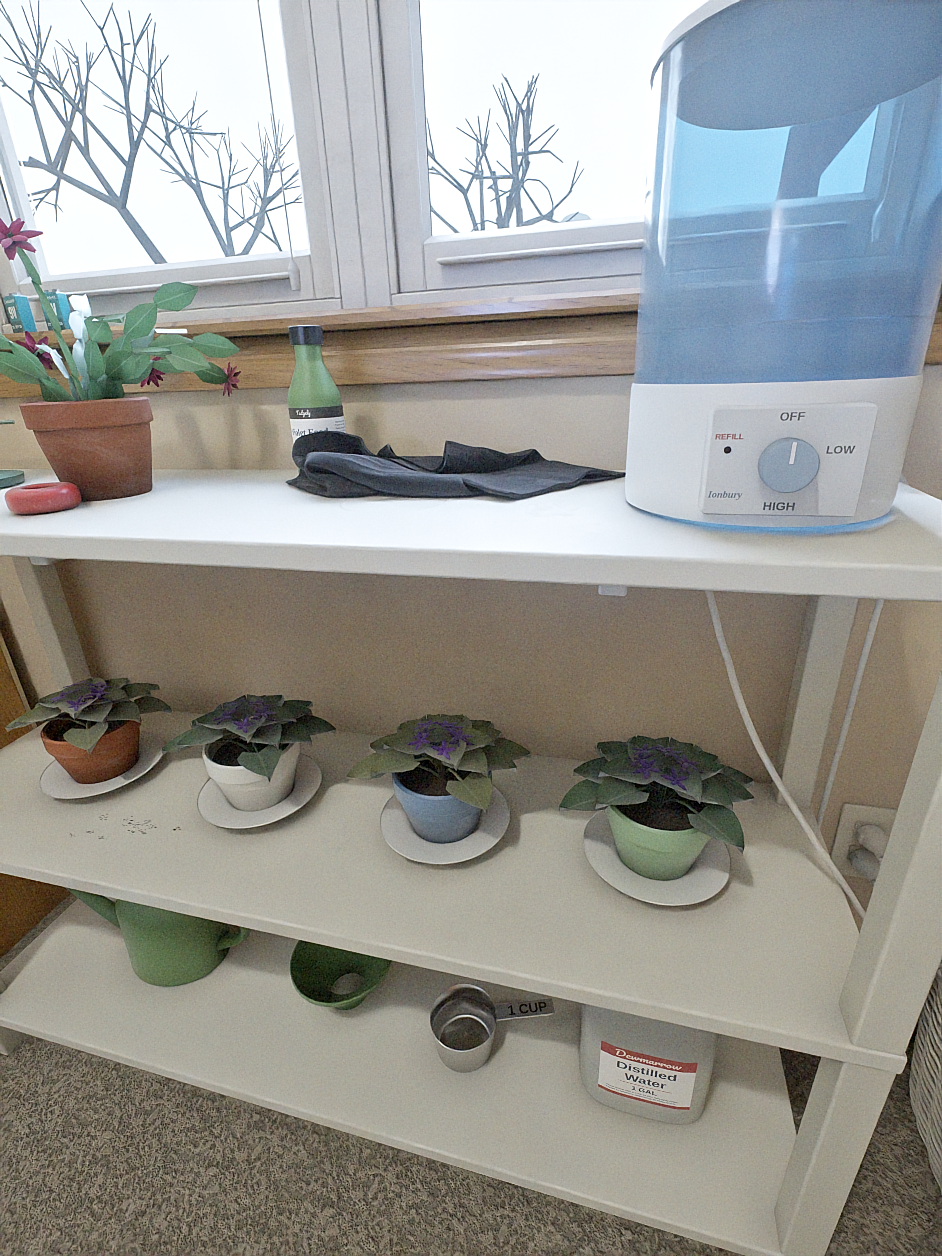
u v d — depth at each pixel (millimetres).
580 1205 692
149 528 460
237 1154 750
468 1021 792
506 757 632
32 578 865
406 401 688
